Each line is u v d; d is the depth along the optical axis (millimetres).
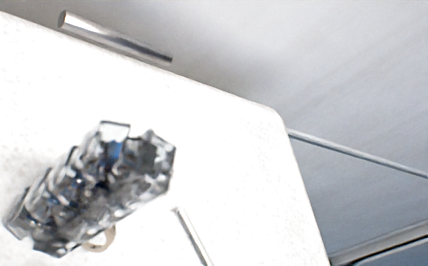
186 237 244
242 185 303
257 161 330
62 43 251
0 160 192
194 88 320
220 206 277
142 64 295
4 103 207
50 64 238
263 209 306
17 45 229
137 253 217
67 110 230
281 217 316
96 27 267
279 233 305
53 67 238
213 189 280
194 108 308
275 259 289
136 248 218
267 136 358
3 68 216
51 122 220
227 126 325
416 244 1261
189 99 309
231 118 334
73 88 241
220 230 266
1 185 187
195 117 304
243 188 302
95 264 199
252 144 337
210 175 285
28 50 232
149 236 227
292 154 374
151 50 295
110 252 207
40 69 231
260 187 316
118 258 209
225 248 261
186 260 236
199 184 273
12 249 177
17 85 217
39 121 215
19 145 202
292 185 348
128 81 274
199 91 322
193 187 268
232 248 266
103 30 270
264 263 279
